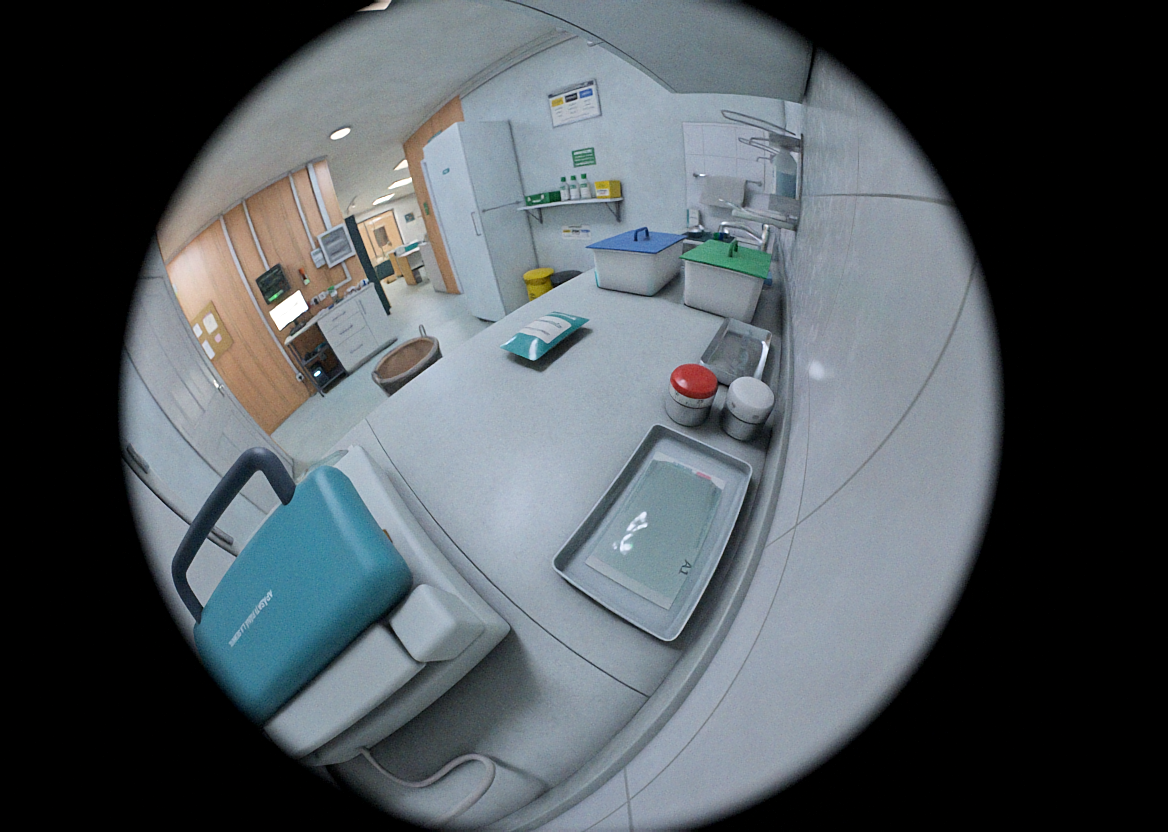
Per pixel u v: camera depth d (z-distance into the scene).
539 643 0.177
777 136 0.284
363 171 2.521
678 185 1.228
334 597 0.093
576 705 0.131
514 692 0.143
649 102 0.887
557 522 0.263
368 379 2.382
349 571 0.104
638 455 0.299
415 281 4.943
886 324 0.070
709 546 0.213
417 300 4.045
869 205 0.068
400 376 1.540
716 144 0.886
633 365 0.426
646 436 0.298
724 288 0.459
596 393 0.392
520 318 0.611
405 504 0.297
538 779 0.072
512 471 0.316
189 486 0.346
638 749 0.073
